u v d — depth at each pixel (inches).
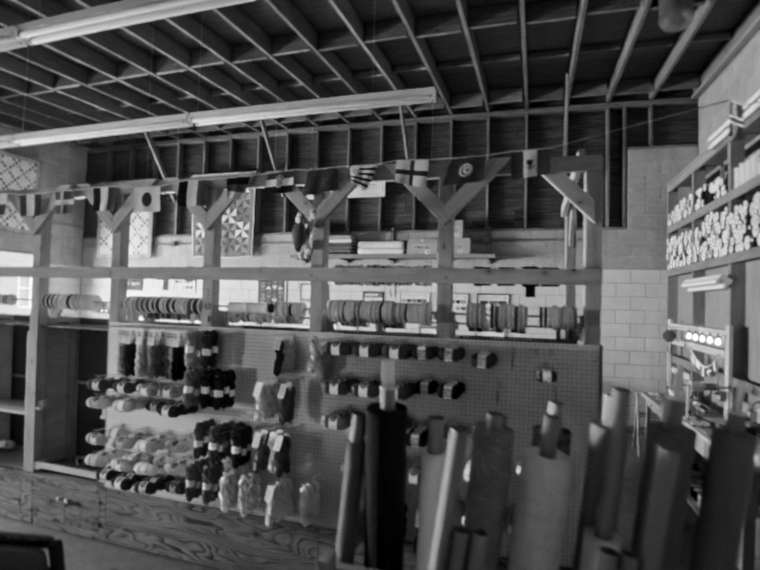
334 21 225.94
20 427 177.63
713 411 191.21
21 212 156.00
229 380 124.87
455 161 115.31
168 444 130.38
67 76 265.85
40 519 151.61
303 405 126.64
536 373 110.23
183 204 137.36
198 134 376.13
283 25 229.86
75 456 168.39
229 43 247.96
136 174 407.82
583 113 306.76
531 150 110.22
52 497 150.15
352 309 122.51
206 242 137.21
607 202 296.00
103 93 315.90
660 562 50.85
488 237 313.24
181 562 134.31
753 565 117.38
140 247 391.43
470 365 114.59
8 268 157.83
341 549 68.43
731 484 53.83
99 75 275.69
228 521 131.42
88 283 411.90
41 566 70.63
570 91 281.30
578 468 106.95
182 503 135.90
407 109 321.62
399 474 65.80
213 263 136.40
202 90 302.98
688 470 55.66
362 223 347.48
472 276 113.88
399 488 66.05
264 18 223.57
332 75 283.61
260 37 231.57
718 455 54.86
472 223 324.92
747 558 117.83
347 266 126.36
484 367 103.23
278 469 114.16
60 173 393.31
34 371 154.93
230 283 370.81
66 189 151.42
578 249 299.81
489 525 62.34
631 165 292.59
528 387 110.63
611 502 58.82
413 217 331.15
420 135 337.27
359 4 211.44
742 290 182.67
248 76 266.66
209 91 309.58
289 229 364.11
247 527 129.67
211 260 136.52
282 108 179.96
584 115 306.55
